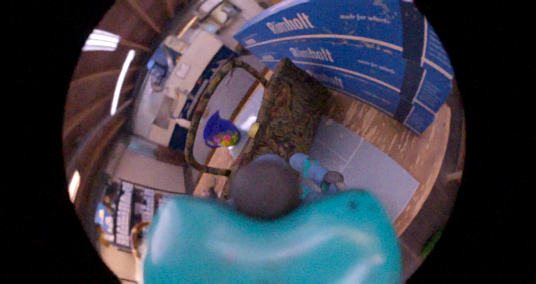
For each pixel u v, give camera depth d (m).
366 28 0.063
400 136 0.131
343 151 0.208
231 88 0.668
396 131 0.139
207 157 0.591
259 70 0.521
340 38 0.108
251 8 2.731
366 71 0.125
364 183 0.161
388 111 0.147
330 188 0.061
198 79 2.238
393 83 0.094
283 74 0.184
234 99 0.582
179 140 2.667
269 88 0.175
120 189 1.004
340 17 0.075
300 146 0.230
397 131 0.138
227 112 0.584
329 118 0.249
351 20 0.068
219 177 0.470
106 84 0.773
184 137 2.713
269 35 0.205
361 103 0.205
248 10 2.749
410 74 0.056
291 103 0.199
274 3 0.964
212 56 2.075
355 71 0.146
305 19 0.113
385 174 0.137
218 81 0.127
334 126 0.236
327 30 0.110
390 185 0.123
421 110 0.067
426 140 0.082
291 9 0.105
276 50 0.257
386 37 0.051
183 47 1.734
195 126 0.123
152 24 1.024
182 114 2.414
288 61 0.181
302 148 0.235
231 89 0.662
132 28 0.617
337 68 0.177
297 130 0.218
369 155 0.169
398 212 0.091
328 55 0.162
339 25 0.088
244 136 0.434
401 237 0.251
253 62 0.606
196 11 1.998
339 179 0.065
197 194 0.580
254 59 0.615
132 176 1.862
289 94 0.195
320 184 0.075
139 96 2.365
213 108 0.765
